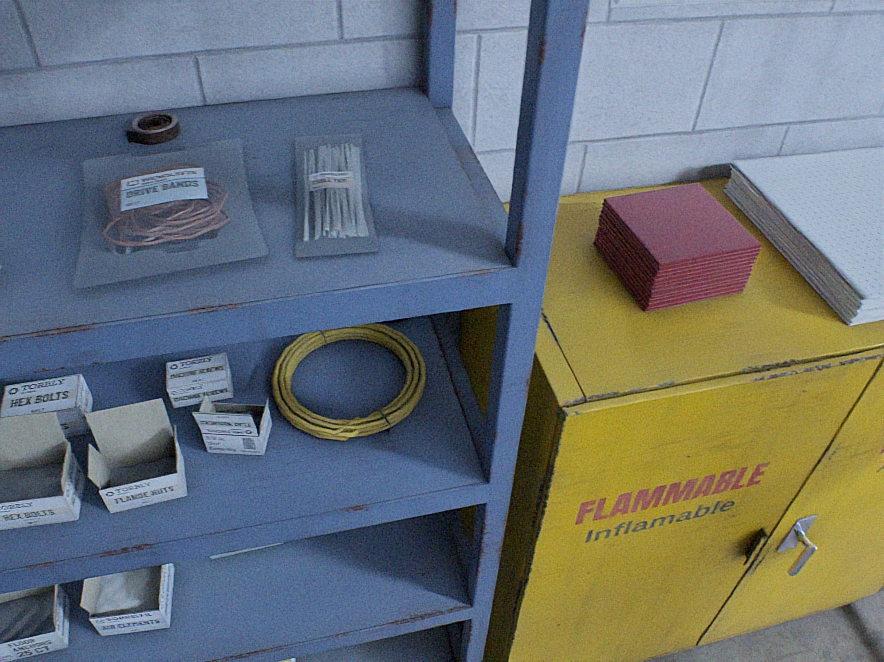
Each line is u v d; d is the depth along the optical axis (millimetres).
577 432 965
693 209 1109
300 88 1046
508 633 1434
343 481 1047
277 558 1388
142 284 738
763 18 1146
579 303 1083
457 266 771
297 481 1044
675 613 1538
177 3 925
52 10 893
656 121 1236
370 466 1067
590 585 1322
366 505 1020
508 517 1292
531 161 683
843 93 1290
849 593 1765
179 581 1347
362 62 1042
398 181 888
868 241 1116
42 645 1221
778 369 1000
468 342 1396
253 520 996
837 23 1184
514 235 757
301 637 1278
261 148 938
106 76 966
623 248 1097
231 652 1254
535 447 1070
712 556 1371
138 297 723
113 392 1155
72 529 975
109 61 954
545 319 1058
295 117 1000
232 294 730
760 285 1126
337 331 1236
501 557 1393
